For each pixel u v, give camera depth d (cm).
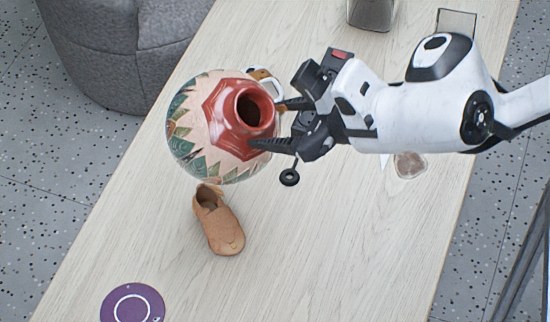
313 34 177.7
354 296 142.1
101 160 277.5
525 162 273.4
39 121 287.8
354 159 158.6
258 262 146.3
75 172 274.9
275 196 154.2
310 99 114.0
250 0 184.1
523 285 199.2
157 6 257.1
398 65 172.1
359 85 110.2
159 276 145.0
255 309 141.1
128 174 157.7
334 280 143.9
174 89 169.6
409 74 109.8
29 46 308.8
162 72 262.6
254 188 155.3
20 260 255.8
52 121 287.6
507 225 259.6
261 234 149.6
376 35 177.2
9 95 295.0
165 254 147.6
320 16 180.7
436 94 105.1
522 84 293.0
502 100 116.2
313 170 157.4
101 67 262.6
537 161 273.6
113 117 288.0
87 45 254.9
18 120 288.2
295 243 148.4
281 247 148.0
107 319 139.9
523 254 188.5
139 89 269.6
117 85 269.1
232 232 147.1
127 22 243.1
